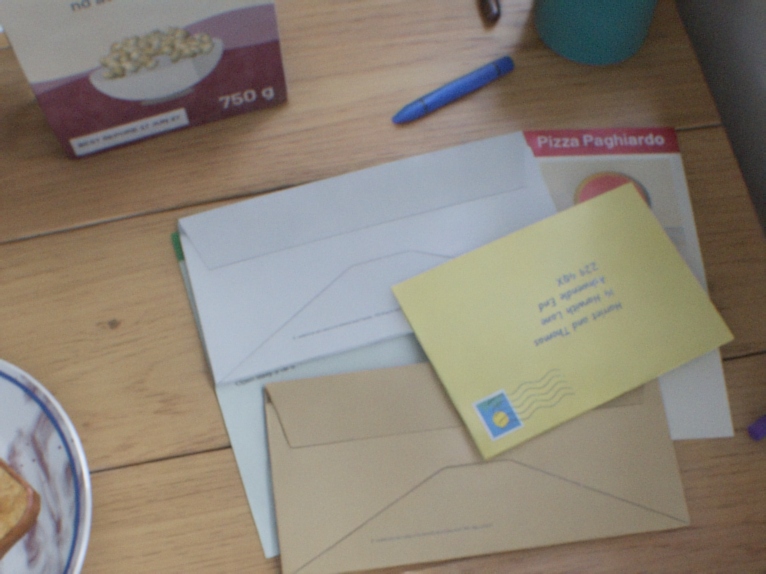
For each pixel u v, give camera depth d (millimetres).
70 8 515
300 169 636
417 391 585
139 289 612
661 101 653
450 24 672
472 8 676
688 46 667
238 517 569
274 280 608
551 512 565
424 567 560
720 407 587
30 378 574
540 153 639
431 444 576
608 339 590
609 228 613
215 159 639
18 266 618
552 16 635
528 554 562
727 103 726
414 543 560
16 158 642
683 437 581
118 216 628
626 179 633
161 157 640
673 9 678
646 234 612
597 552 562
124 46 556
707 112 650
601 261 606
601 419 581
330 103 652
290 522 563
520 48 666
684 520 563
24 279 615
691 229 622
